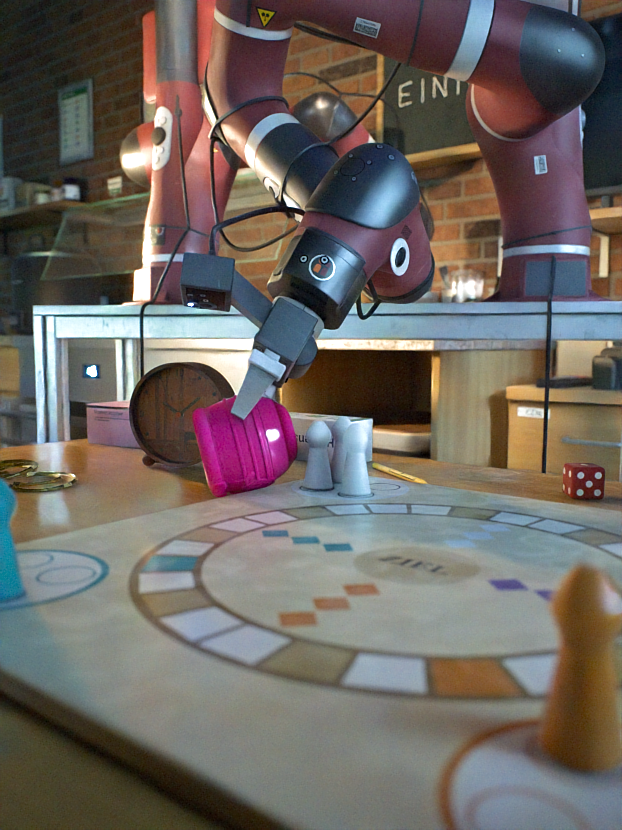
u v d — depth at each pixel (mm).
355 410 2068
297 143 902
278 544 461
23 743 253
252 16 900
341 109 1621
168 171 1262
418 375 2300
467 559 430
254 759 223
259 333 611
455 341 1558
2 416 2463
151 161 1395
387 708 254
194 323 1163
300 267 624
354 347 1612
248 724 243
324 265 623
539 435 1654
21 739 255
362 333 1104
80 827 209
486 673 282
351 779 213
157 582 387
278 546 456
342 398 2015
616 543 466
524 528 503
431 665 289
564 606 217
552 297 1065
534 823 194
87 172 3310
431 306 1075
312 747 230
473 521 522
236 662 290
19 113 3622
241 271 2760
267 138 922
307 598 363
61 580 389
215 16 931
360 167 667
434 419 1545
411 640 313
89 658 293
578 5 1026
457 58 923
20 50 3580
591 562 426
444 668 286
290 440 638
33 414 2317
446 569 411
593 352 1786
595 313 1048
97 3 3177
